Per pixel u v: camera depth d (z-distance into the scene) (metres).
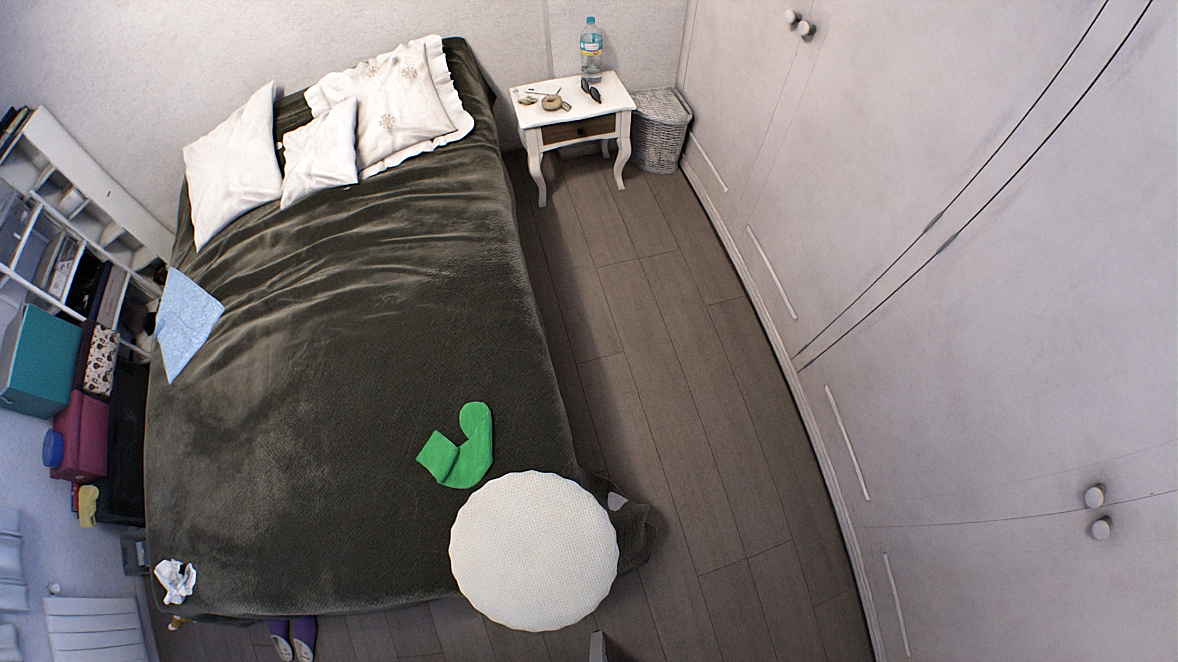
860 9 0.648
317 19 1.064
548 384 0.999
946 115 0.579
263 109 1.137
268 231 1.148
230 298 1.087
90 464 0.872
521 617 0.723
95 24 0.477
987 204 0.571
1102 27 0.183
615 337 1.672
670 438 1.522
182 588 0.707
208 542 0.794
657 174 2.000
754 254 1.598
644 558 1.145
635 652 1.233
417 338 1.022
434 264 1.104
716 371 1.617
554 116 1.459
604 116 1.514
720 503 1.430
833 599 1.271
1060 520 0.469
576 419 1.551
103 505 0.903
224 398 0.955
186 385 0.967
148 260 1.426
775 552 1.355
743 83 1.243
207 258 1.142
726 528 1.396
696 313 1.710
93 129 0.805
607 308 1.719
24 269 0.742
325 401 0.958
